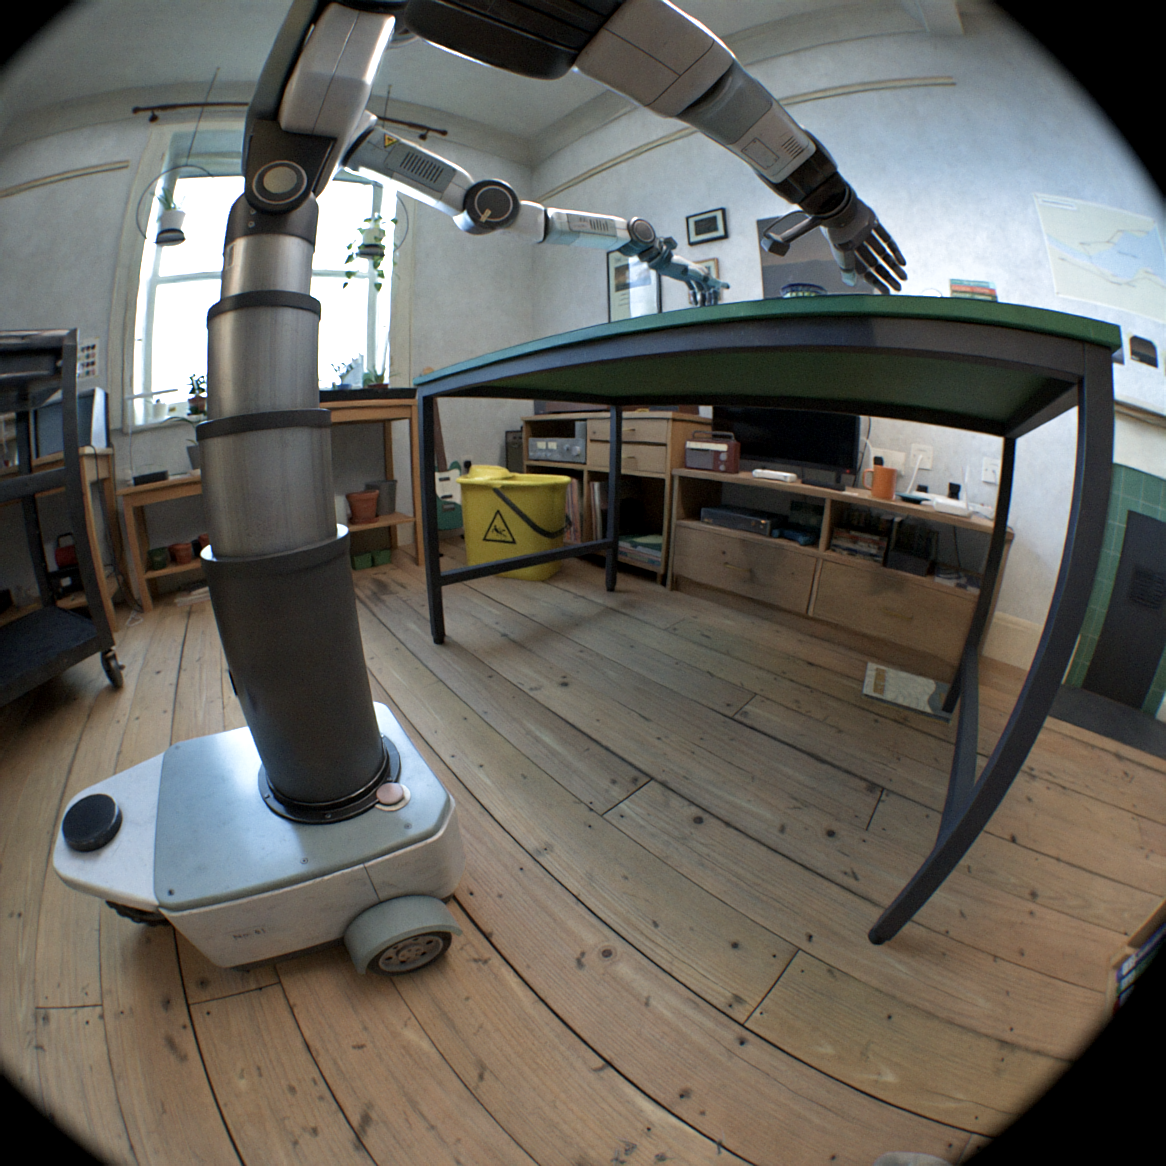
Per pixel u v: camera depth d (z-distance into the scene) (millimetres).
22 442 798
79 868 232
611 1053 287
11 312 778
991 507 959
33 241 704
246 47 715
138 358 1411
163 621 1394
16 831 338
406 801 454
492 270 2415
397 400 1834
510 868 582
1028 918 218
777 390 951
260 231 269
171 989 256
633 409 1922
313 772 404
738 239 1479
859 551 1159
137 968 258
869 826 553
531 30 91
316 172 263
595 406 1869
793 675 1092
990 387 378
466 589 1810
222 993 287
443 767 810
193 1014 237
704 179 1473
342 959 395
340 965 385
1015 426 450
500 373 811
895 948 315
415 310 2209
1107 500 140
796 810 636
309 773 403
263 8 504
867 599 1114
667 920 472
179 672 1059
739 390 1055
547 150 2119
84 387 1216
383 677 1134
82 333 1118
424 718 967
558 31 93
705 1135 159
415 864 410
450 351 2418
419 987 374
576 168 2027
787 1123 140
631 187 1798
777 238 313
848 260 335
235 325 286
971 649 697
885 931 328
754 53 895
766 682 1073
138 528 1521
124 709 827
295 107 204
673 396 1344
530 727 944
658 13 83
